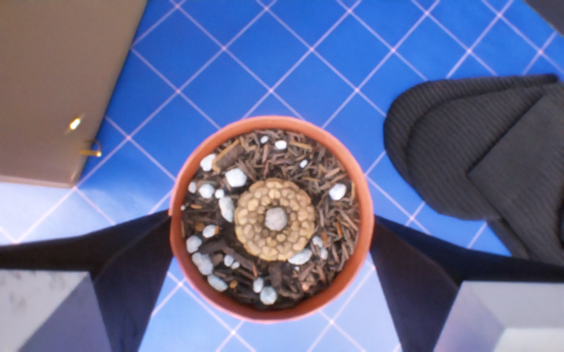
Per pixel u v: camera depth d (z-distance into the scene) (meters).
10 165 0.112
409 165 0.175
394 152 0.177
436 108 0.181
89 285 0.053
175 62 0.173
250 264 0.101
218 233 0.104
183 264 0.095
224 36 0.179
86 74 0.138
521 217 0.169
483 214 0.174
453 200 0.173
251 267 0.101
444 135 0.174
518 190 0.169
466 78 0.190
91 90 0.145
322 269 0.106
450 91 0.187
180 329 0.154
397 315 0.082
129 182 0.161
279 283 0.102
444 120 0.177
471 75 0.195
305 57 0.183
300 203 0.095
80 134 0.146
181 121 0.169
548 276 0.063
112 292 0.060
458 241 0.178
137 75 0.169
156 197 0.161
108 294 0.059
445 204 0.174
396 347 0.165
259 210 0.093
